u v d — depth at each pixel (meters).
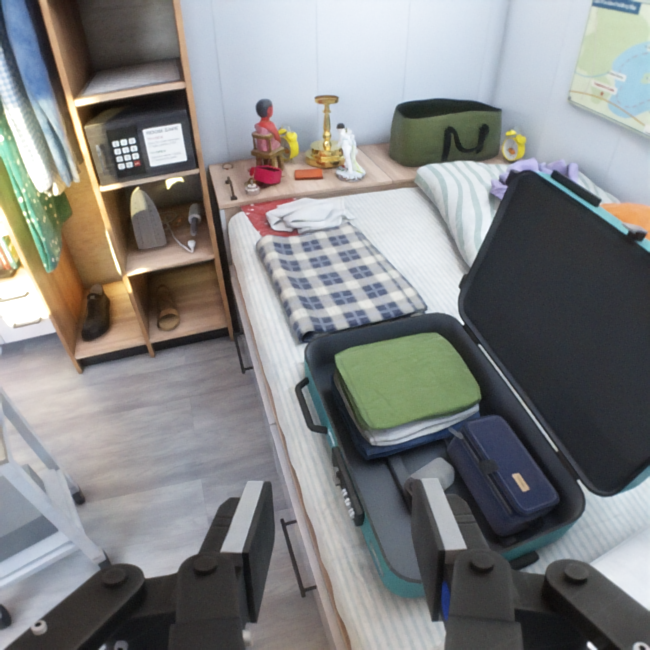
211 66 1.616
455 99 1.879
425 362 0.882
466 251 1.279
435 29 1.744
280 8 1.540
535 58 1.691
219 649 0.063
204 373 1.805
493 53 1.879
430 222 1.519
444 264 1.329
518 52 1.774
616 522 0.734
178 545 1.286
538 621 0.079
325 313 1.141
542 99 1.726
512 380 0.837
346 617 0.696
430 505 0.114
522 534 0.727
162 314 1.848
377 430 0.808
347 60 1.747
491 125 1.783
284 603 1.166
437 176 1.583
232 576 0.087
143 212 1.570
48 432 1.581
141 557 1.253
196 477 1.461
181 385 1.758
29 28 0.981
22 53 1.003
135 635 0.081
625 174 1.438
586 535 0.721
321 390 0.976
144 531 1.315
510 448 0.755
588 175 1.607
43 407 1.668
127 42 1.458
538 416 0.772
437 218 1.539
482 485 0.734
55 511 0.965
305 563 1.116
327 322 1.113
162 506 1.380
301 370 1.028
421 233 1.464
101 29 1.401
